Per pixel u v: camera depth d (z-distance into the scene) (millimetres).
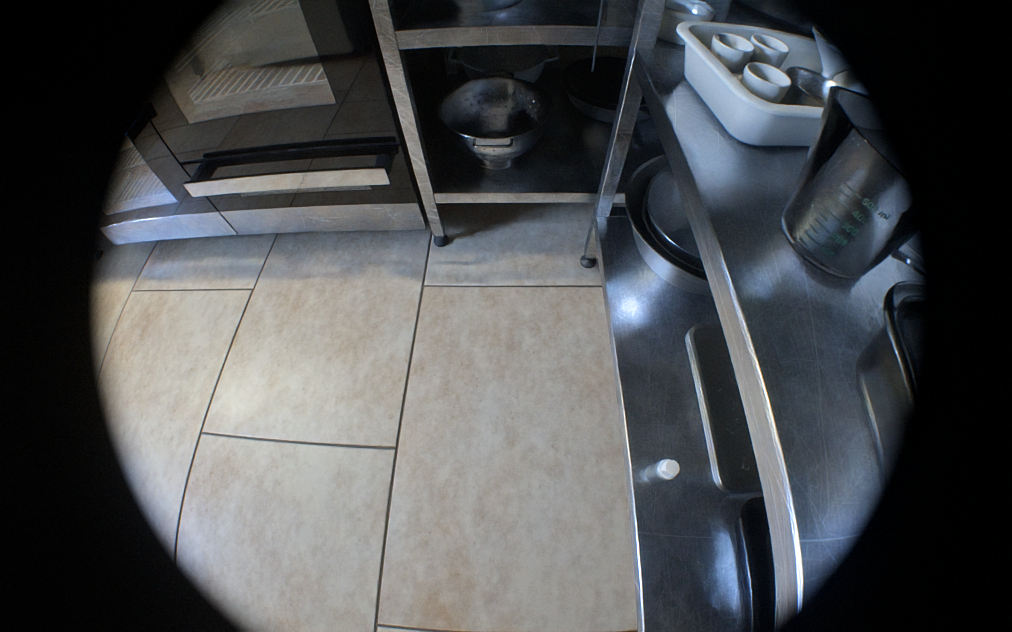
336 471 696
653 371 600
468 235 998
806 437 214
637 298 673
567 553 618
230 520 643
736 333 267
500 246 976
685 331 636
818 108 305
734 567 449
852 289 270
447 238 983
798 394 229
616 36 532
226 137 687
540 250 966
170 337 856
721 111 367
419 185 806
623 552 615
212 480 681
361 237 1005
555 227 1006
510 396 768
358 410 759
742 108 330
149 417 746
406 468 699
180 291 931
